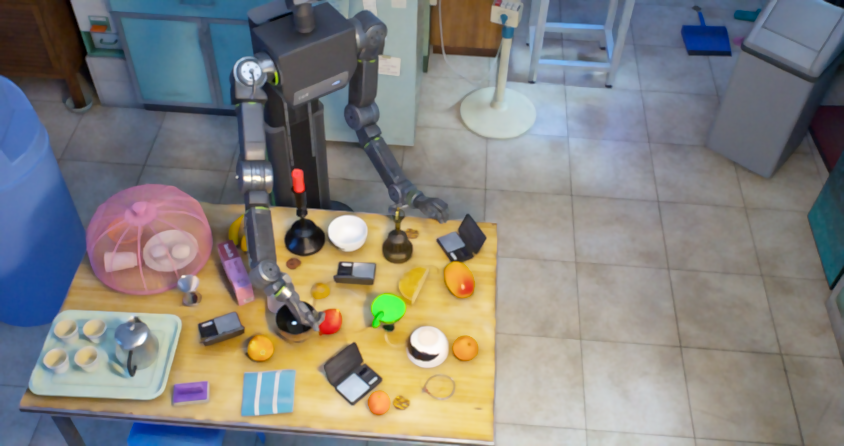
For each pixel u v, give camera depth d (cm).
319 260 269.7
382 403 230.7
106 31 394.5
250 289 253.9
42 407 232.7
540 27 422.5
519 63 460.1
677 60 466.2
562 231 380.8
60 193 314.0
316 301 259.1
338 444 309.0
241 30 379.8
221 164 402.2
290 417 232.9
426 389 240.0
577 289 359.5
